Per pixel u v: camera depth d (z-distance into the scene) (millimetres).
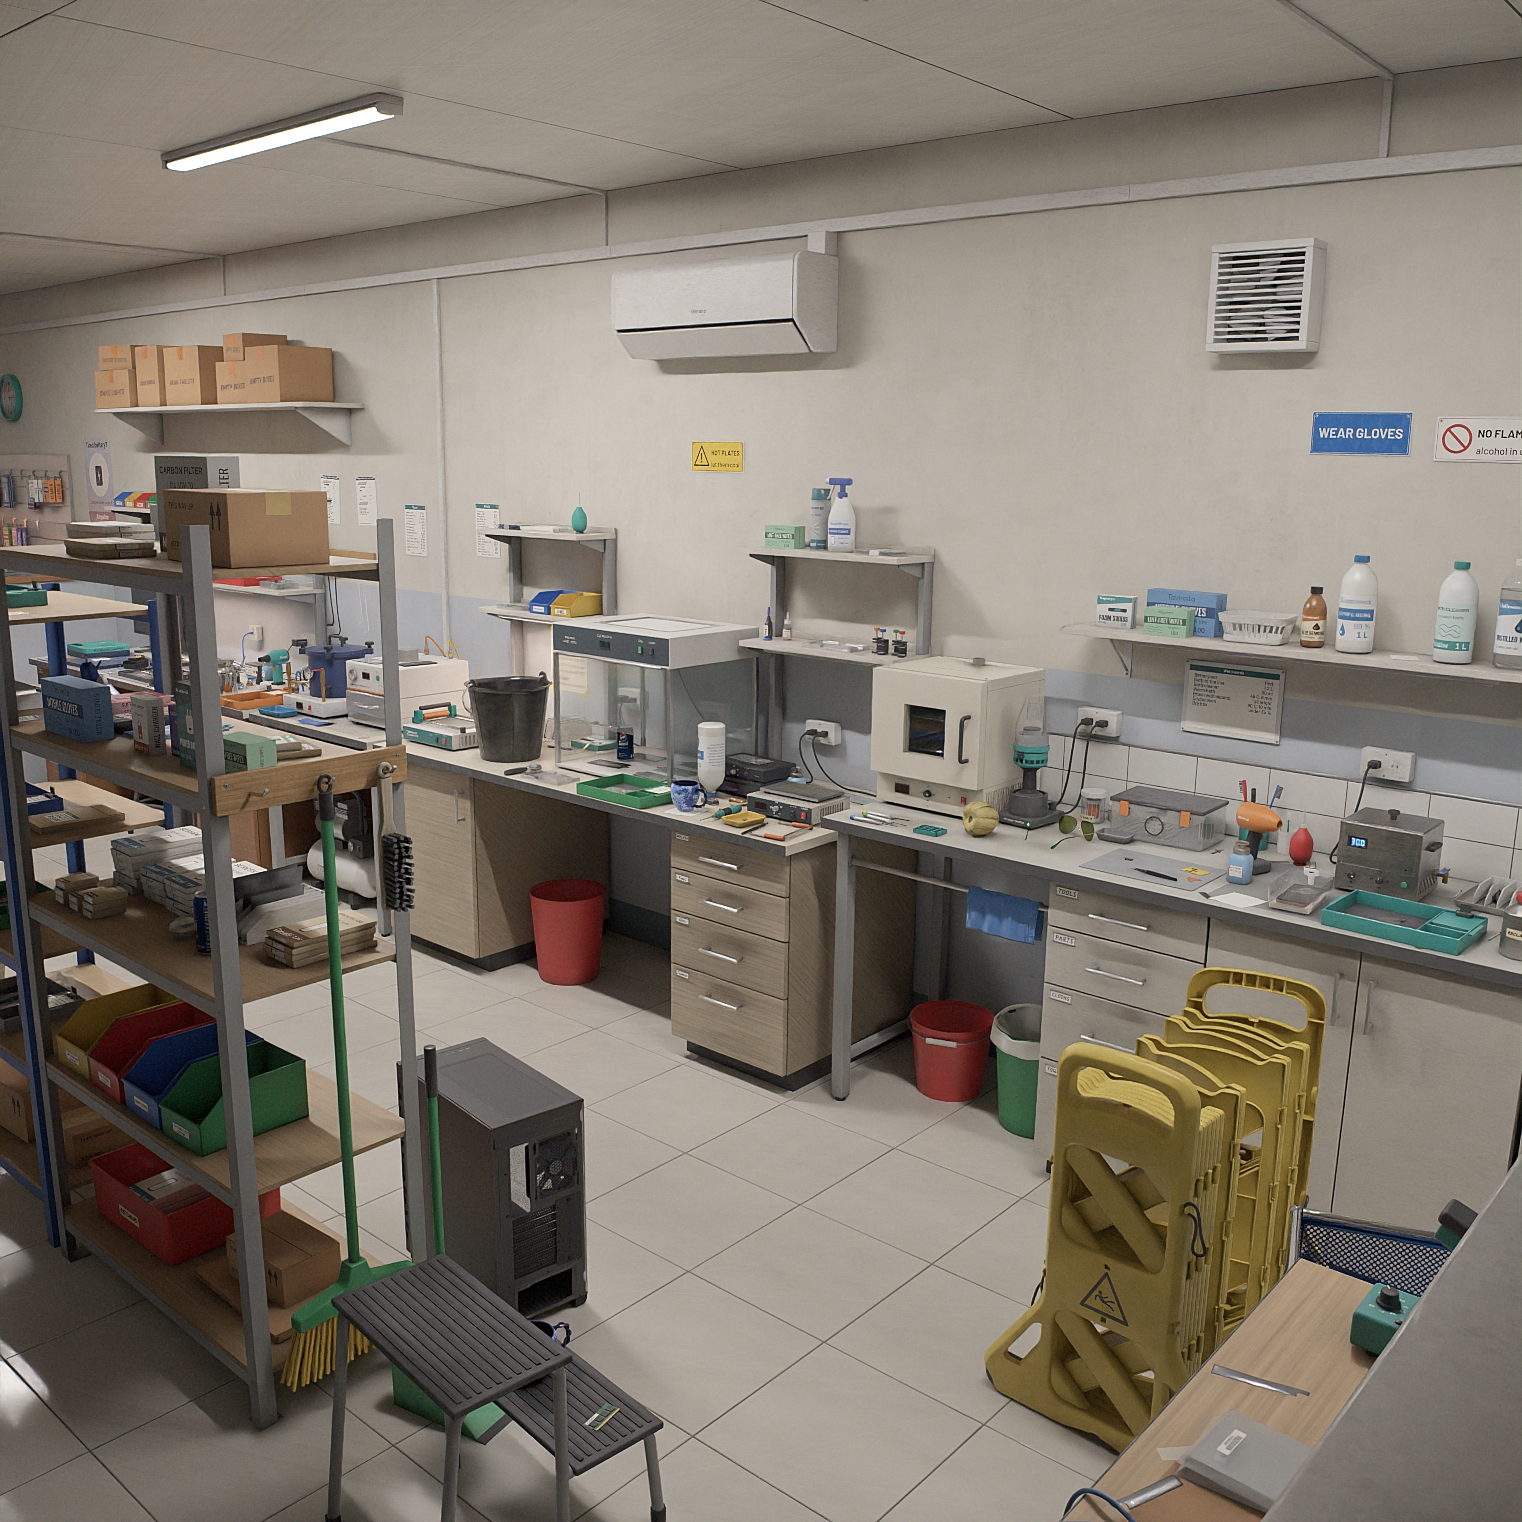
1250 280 3527
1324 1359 1506
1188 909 3239
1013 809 3857
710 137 4078
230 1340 2755
